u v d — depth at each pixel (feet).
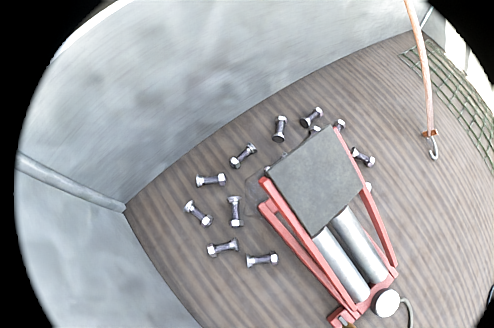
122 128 0.903
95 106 0.677
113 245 0.986
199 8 0.638
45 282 0.376
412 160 1.568
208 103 1.250
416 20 0.936
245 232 1.403
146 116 0.971
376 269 1.158
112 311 0.621
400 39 2.055
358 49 1.866
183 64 0.866
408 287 1.309
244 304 1.285
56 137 0.597
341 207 0.931
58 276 0.456
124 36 0.528
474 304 1.221
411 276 1.331
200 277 1.321
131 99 0.812
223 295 1.296
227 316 1.260
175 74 0.886
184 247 1.366
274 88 1.604
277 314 1.272
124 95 0.762
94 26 0.396
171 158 1.441
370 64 1.838
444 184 1.526
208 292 1.298
